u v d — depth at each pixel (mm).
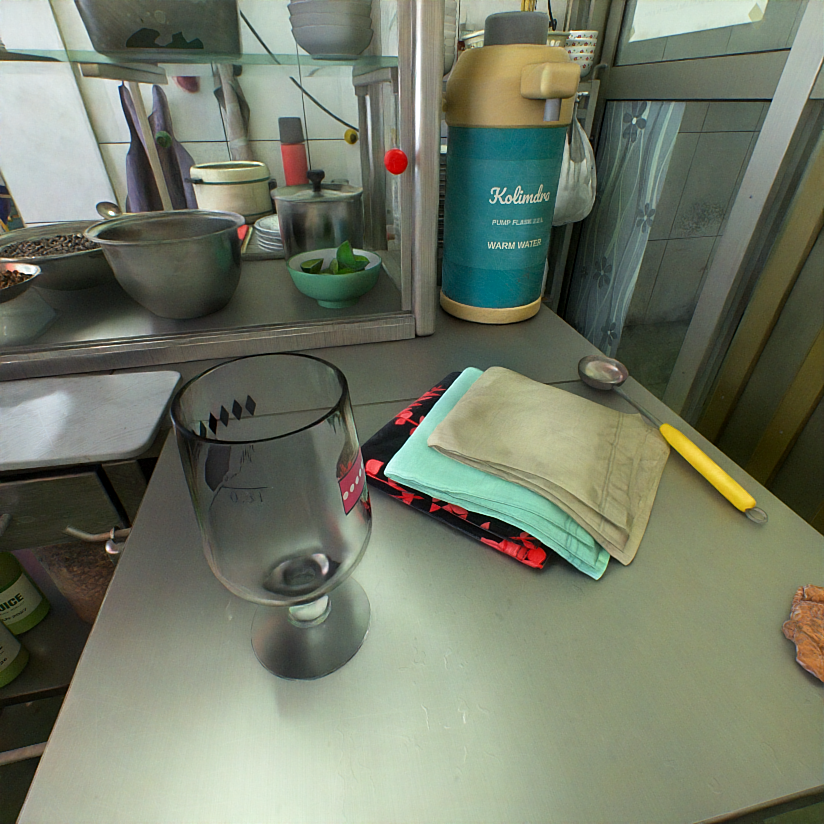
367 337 561
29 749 226
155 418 419
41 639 656
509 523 299
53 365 494
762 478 1018
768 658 248
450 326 609
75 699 231
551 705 229
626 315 1479
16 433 400
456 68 498
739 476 367
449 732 219
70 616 685
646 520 327
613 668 244
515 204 527
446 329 601
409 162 479
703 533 319
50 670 620
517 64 458
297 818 193
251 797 199
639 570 294
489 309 598
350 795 199
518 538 294
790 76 850
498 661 247
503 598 278
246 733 219
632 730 220
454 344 564
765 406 1006
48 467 421
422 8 400
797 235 880
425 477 321
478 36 1214
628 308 1466
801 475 948
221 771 207
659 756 211
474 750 213
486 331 596
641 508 332
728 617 267
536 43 477
